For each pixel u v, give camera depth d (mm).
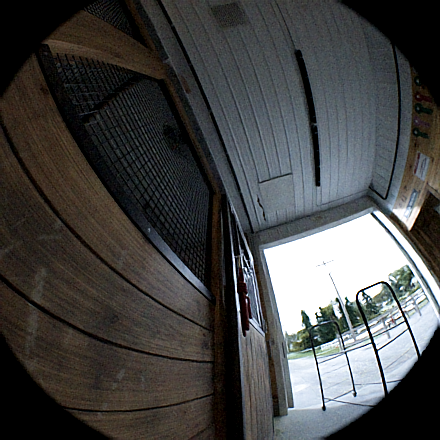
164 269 427
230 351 537
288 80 1813
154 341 280
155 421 142
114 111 2049
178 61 1662
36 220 138
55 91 156
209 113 2078
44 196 157
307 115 2130
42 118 144
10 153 95
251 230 3540
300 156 2620
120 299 250
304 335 31140
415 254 1539
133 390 162
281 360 1638
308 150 2541
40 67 105
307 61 1556
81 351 130
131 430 91
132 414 121
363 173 2730
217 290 745
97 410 83
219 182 1504
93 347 152
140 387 178
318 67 1583
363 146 2343
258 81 1860
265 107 2127
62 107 180
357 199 3156
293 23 1144
